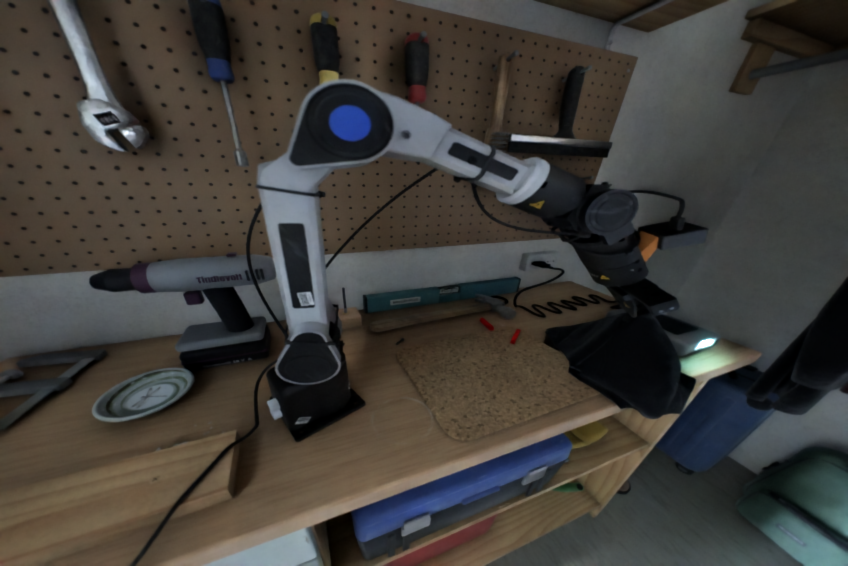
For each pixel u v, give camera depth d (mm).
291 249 241
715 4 465
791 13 594
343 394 350
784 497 807
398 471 285
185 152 393
